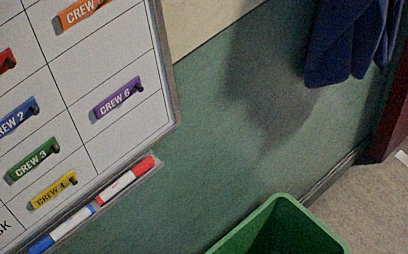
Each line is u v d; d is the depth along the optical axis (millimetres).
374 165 2074
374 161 2084
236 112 1127
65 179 825
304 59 1197
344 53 1149
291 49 1122
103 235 1061
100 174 895
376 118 1946
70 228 873
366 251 1880
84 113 768
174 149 1043
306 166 1704
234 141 1209
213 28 881
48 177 799
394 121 1844
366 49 1131
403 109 1786
